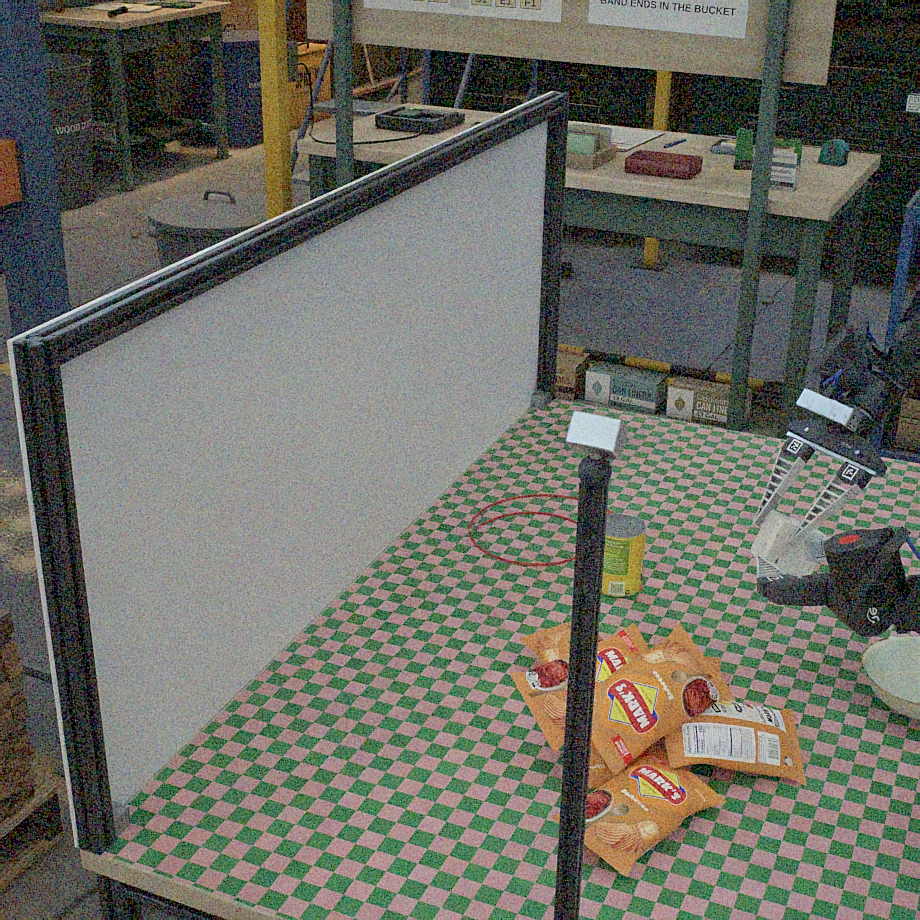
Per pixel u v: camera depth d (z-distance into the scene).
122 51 6.905
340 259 1.841
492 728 1.737
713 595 2.044
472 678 1.838
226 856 1.515
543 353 2.670
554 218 2.550
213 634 1.712
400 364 2.084
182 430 1.562
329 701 1.785
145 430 1.494
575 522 2.243
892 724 1.755
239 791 1.617
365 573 2.090
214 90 7.717
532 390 2.685
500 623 1.965
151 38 7.010
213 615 1.703
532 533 2.215
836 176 3.787
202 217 4.481
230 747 1.694
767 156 3.462
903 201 5.536
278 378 1.745
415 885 1.478
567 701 1.204
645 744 1.603
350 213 1.778
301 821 1.571
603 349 5.092
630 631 1.727
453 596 2.032
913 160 5.457
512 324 2.510
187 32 7.326
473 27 3.723
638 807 1.531
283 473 1.804
